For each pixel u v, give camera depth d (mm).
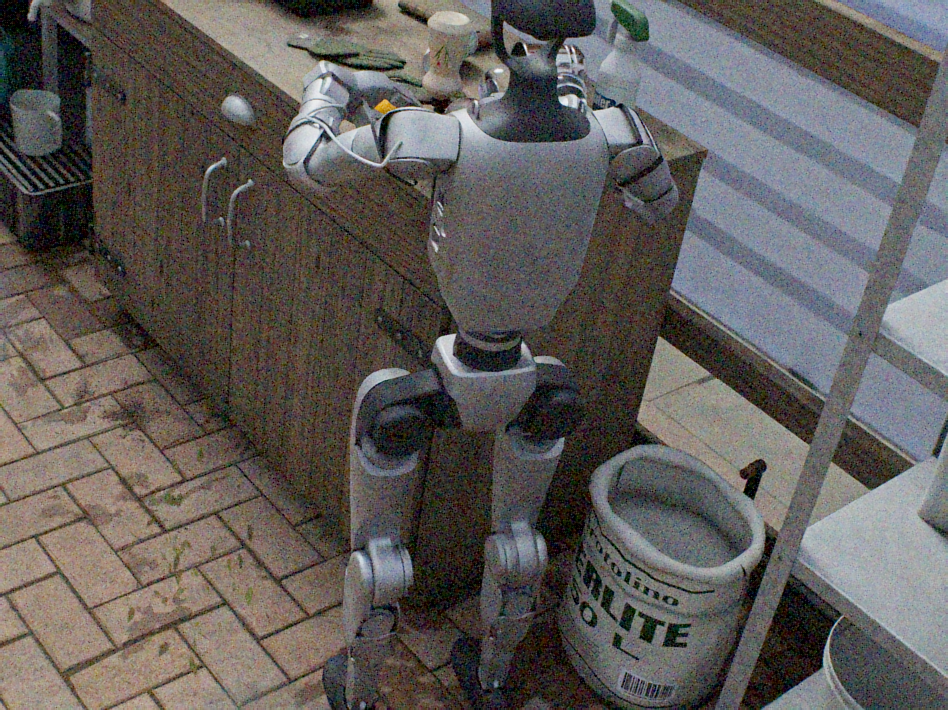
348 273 2323
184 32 2531
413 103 2105
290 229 2430
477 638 2538
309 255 2405
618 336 2500
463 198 1705
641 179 1845
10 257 3334
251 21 2534
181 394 2996
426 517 2410
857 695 2218
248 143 2461
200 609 2497
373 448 1995
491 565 2202
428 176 1711
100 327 3156
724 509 2425
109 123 2892
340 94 1915
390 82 2047
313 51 2432
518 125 1680
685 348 2638
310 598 2558
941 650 1782
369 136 1713
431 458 2326
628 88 2252
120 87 2804
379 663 2230
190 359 2902
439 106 2286
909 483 2068
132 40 2704
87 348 3082
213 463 2829
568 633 2490
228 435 2909
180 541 2631
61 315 3171
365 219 2237
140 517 2668
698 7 2374
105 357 3065
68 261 3355
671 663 2332
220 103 2499
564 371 2024
